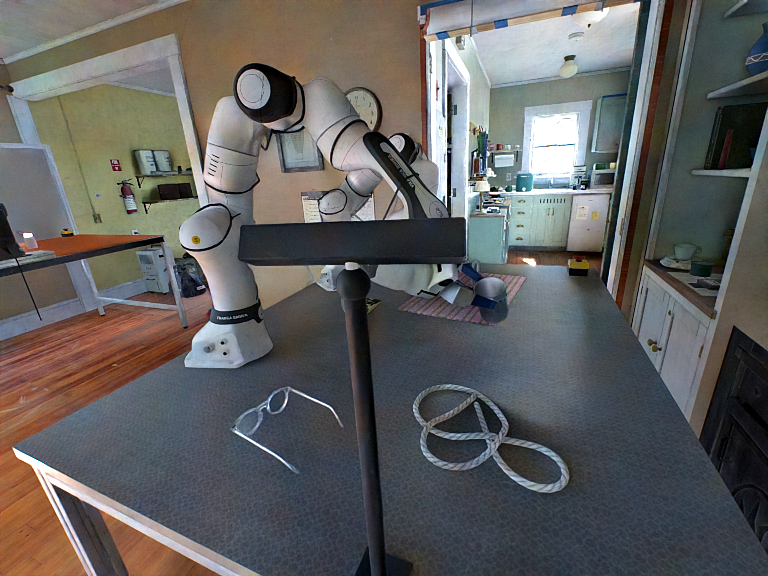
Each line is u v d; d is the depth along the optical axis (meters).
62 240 3.022
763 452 0.817
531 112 5.157
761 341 0.873
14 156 2.941
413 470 0.531
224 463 0.565
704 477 0.487
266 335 0.932
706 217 1.568
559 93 4.976
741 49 1.357
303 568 0.405
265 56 2.164
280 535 0.444
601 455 0.536
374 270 0.690
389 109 1.995
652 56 1.503
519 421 0.619
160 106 4.450
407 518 0.457
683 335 1.297
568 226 4.970
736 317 0.979
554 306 1.111
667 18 1.437
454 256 0.230
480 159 3.663
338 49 1.990
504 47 3.629
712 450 1.048
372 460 0.314
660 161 1.601
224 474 0.543
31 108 3.272
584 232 4.885
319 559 0.413
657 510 0.446
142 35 2.447
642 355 0.803
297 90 0.678
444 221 0.233
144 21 2.404
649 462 0.518
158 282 4.172
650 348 1.596
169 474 0.549
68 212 3.302
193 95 2.452
